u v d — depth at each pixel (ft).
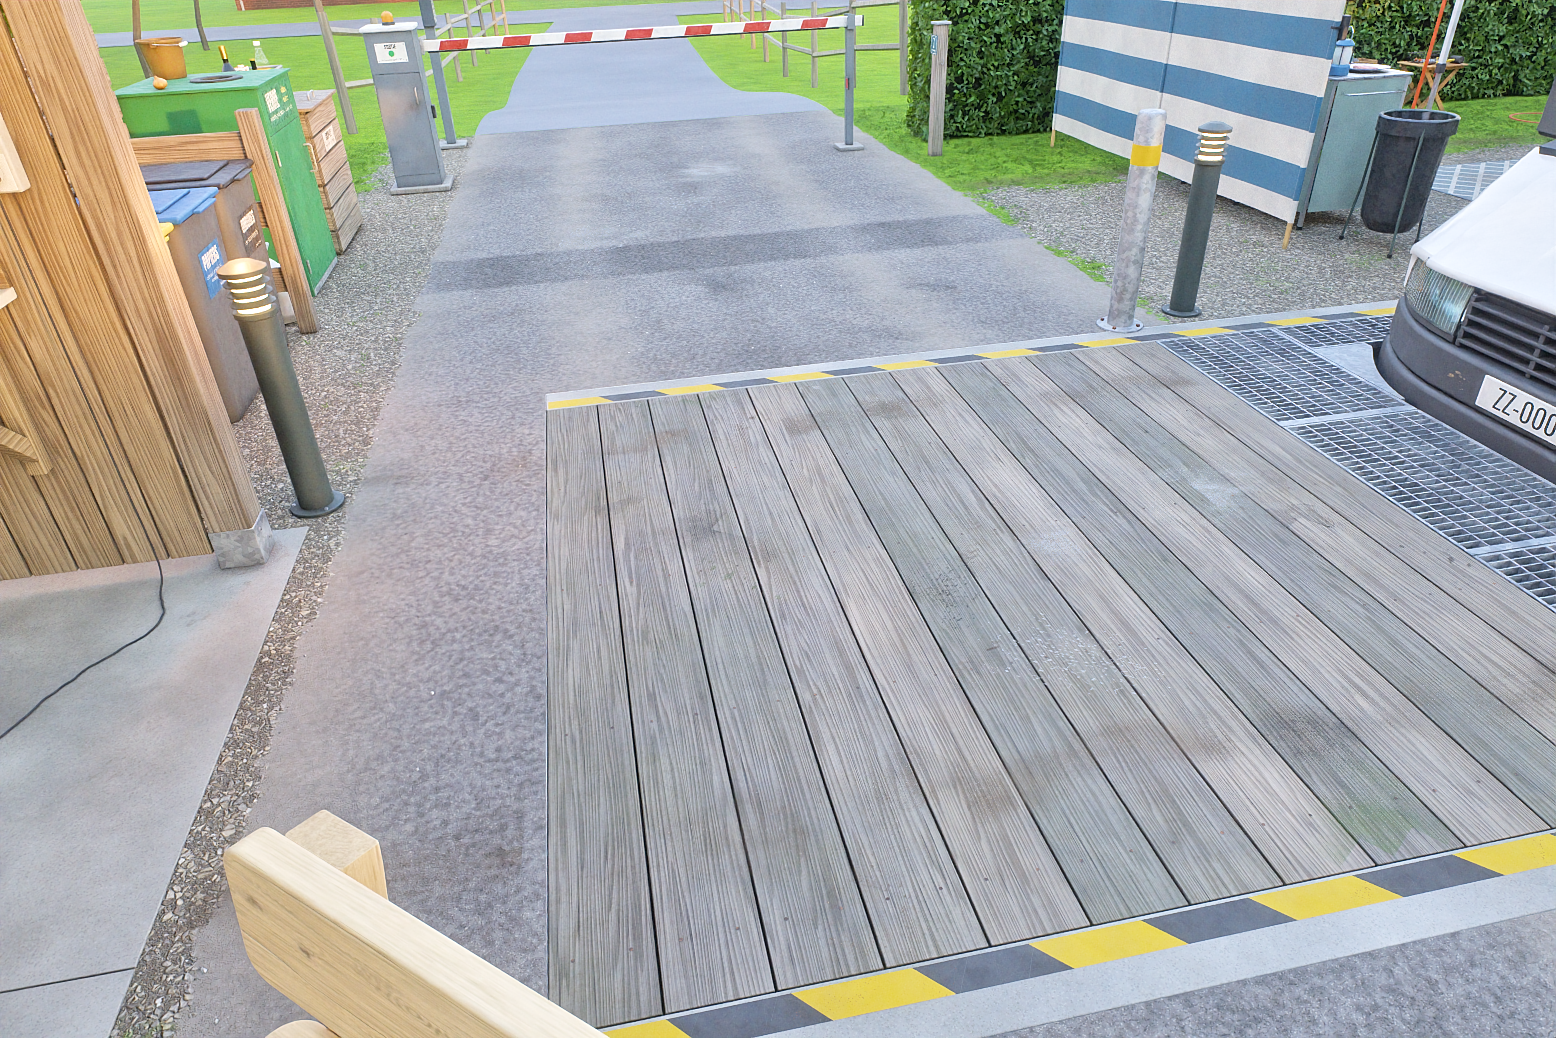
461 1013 3.033
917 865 6.399
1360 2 27.199
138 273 8.185
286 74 17.028
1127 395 12.419
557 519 10.307
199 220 11.901
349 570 9.613
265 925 3.612
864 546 9.655
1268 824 6.580
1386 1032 5.342
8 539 9.116
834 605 8.848
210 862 6.618
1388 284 15.605
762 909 6.157
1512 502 9.986
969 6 25.263
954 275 16.744
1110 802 6.794
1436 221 18.510
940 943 5.908
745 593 9.056
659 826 6.756
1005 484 10.601
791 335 14.604
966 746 7.295
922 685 7.888
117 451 8.903
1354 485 10.325
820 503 10.393
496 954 5.948
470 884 6.393
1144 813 6.701
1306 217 19.040
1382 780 6.873
